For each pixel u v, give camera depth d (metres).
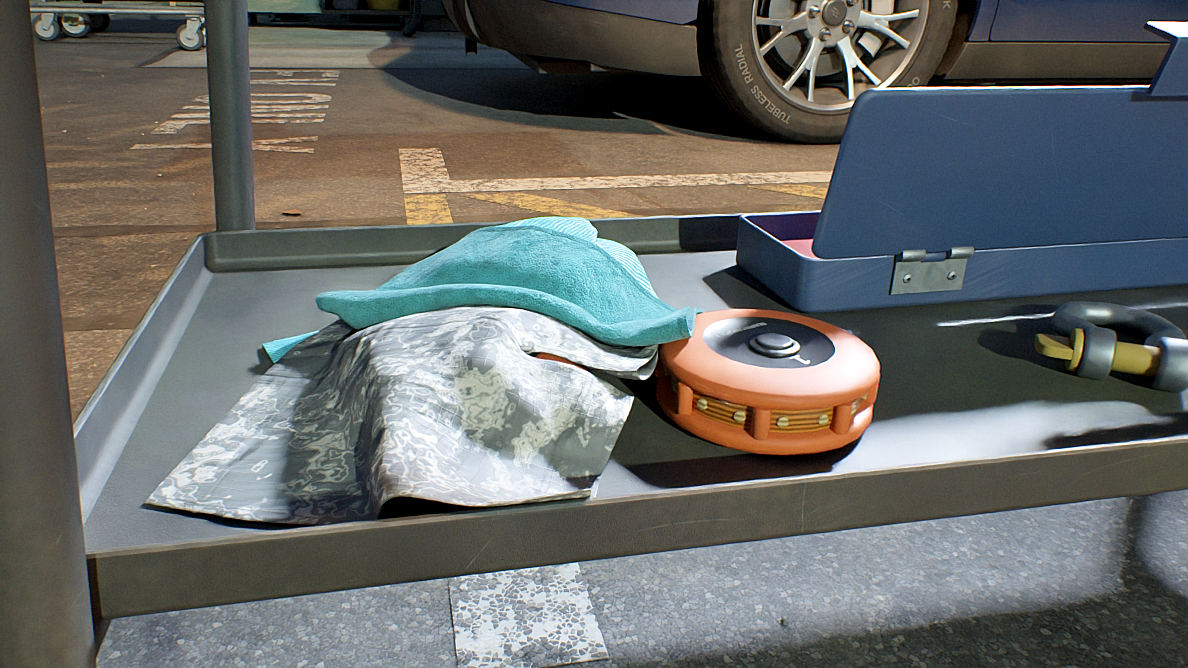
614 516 0.298
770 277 0.553
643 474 0.355
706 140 2.357
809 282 0.514
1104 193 0.525
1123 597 0.656
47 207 0.212
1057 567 0.687
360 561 0.283
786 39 2.280
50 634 0.240
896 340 0.491
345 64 3.820
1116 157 0.510
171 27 5.441
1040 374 0.454
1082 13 2.362
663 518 0.303
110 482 0.339
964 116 0.465
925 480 0.323
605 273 0.481
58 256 1.320
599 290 0.474
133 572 0.267
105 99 2.729
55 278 0.219
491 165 1.995
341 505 0.325
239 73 0.540
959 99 0.458
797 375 0.364
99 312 1.120
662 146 2.261
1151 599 0.655
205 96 2.837
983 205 0.508
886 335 0.498
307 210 1.598
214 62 0.534
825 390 0.358
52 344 0.221
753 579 0.663
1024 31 2.346
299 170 1.896
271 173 1.862
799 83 3.602
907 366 0.459
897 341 0.490
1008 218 0.519
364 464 0.343
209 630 0.598
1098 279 0.567
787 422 0.362
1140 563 0.695
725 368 0.369
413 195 1.716
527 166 1.995
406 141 2.232
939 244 0.518
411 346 0.368
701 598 0.642
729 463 0.364
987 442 0.387
